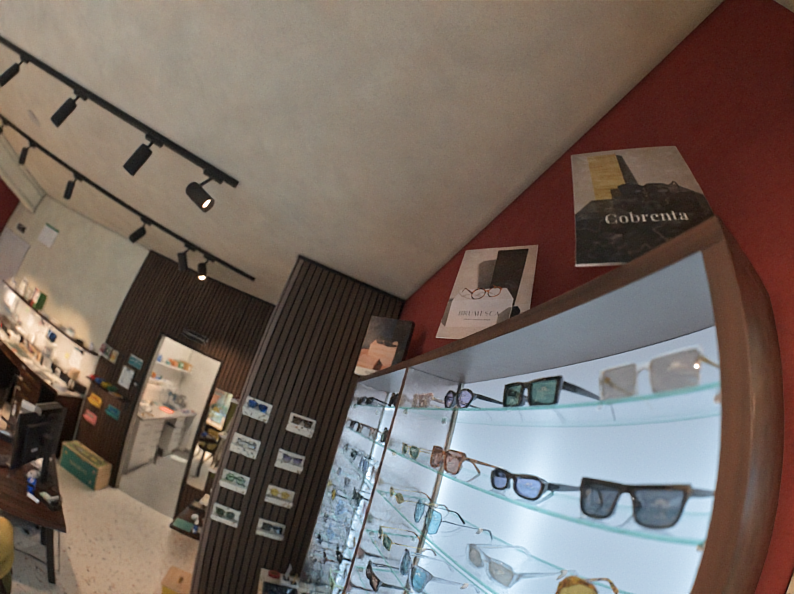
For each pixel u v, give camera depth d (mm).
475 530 618
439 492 846
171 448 4268
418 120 1046
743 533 96
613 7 513
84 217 2985
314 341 2105
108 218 2775
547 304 455
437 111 994
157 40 801
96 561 941
